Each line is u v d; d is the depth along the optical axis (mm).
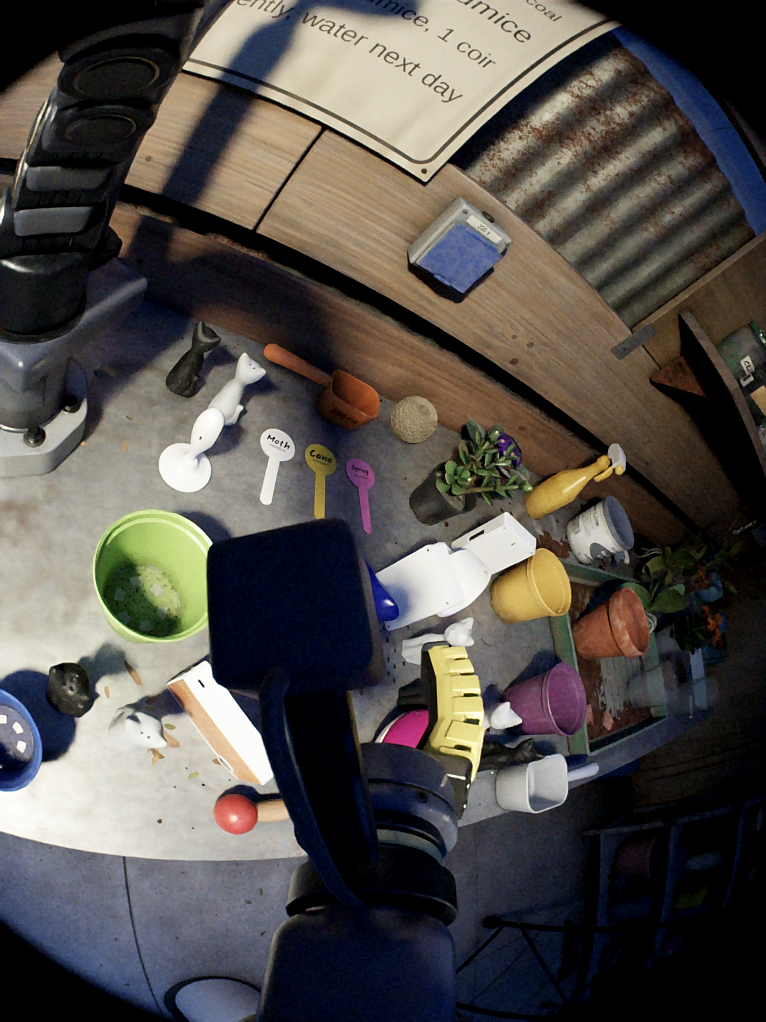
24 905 538
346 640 59
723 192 481
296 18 268
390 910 75
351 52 322
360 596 63
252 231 666
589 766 635
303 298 646
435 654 195
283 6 247
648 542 1457
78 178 187
